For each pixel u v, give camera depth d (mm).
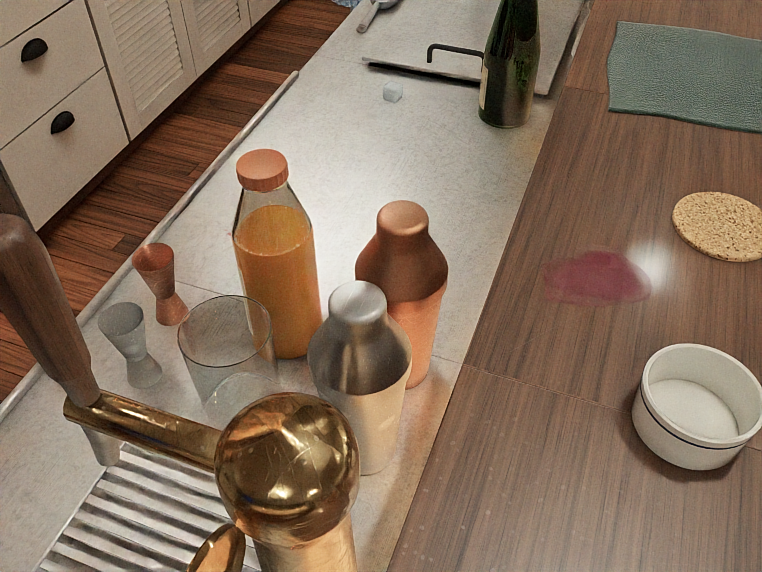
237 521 352
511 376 572
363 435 639
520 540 478
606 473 512
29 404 766
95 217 2338
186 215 983
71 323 353
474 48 1270
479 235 953
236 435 352
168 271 786
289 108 1169
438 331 837
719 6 1037
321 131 1123
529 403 554
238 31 2954
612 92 864
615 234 690
